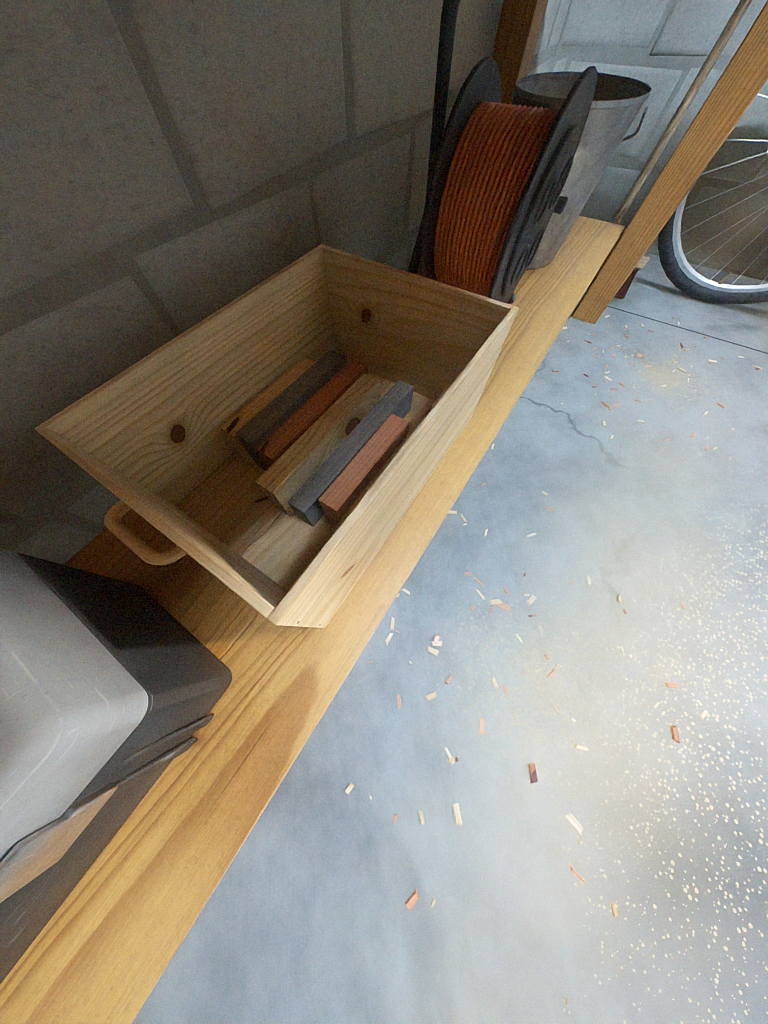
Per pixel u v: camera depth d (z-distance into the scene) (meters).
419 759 0.409
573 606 0.500
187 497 0.371
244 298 0.303
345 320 0.420
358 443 0.350
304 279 0.354
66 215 0.270
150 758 0.208
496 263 0.384
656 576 0.521
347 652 0.293
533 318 0.546
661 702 0.434
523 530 0.565
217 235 0.380
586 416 0.697
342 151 0.466
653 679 0.449
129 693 0.163
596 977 0.321
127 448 0.283
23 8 0.208
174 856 0.229
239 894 0.353
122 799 0.205
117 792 0.183
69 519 0.409
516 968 0.325
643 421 0.684
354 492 0.309
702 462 0.632
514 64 0.601
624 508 0.584
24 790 0.120
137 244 0.322
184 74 0.285
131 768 0.190
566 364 0.783
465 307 0.311
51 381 0.320
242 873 0.361
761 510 0.577
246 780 0.249
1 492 0.333
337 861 0.365
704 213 0.923
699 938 0.333
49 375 0.317
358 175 0.513
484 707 0.436
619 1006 0.312
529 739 0.418
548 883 0.354
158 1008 0.316
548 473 0.625
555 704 0.436
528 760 0.407
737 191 0.863
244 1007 0.316
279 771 0.252
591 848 0.367
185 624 0.307
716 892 0.348
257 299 0.316
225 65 0.306
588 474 0.622
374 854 0.367
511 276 0.407
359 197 0.539
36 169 0.245
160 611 0.297
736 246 0.937
